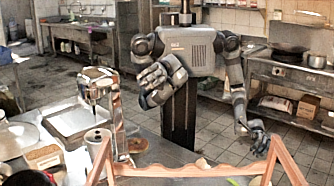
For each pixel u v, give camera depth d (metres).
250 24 2.987
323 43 2.342
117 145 0.816
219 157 2.198
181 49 1.169
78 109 1.372
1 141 0.959
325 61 1.997
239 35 2.998
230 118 2.869
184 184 0.809
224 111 3.042
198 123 2.799
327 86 1.965
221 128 2.672
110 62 4.335
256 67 2.451
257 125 1.004
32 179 0.471
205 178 0.831
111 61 4.305
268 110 2.600
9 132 1.018
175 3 3.256
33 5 5.972
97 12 5.209
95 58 4.926
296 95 2.791
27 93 3.785
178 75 0.980
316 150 2.124
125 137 0.820
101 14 4.894
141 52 1.164
